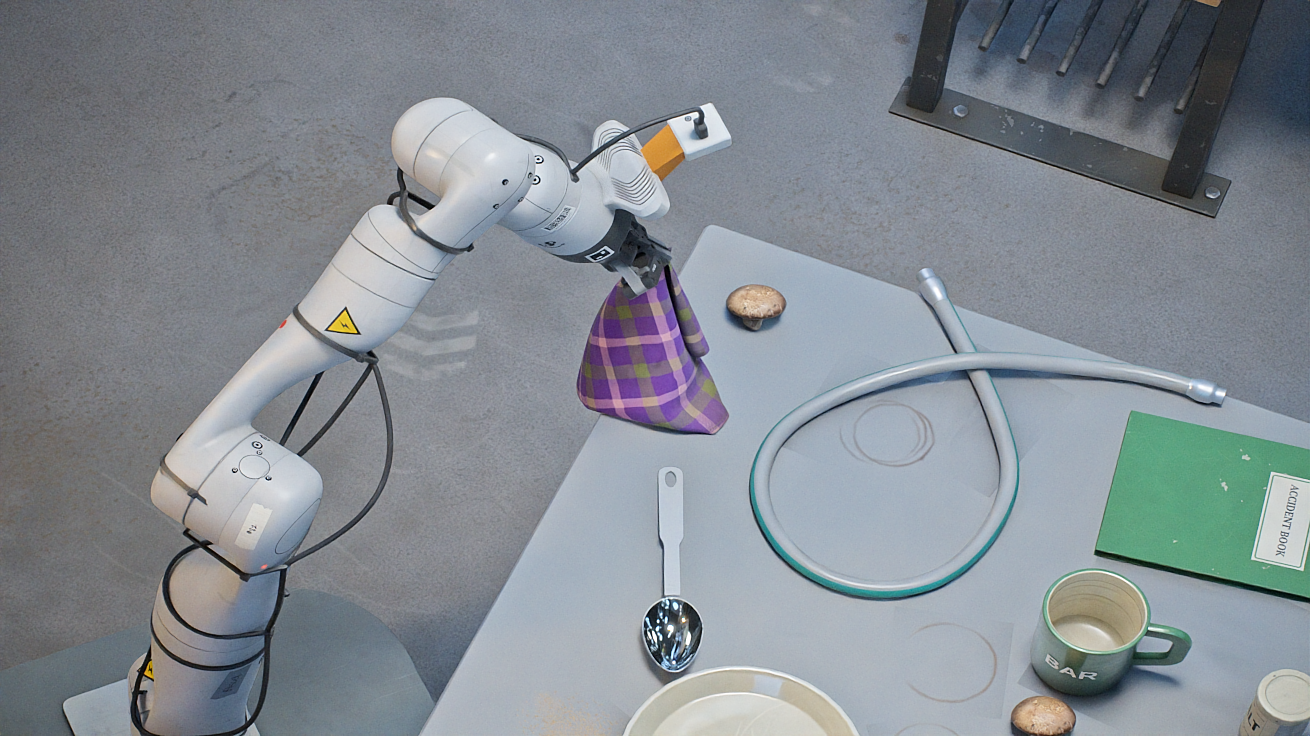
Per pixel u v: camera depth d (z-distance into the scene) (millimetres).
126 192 3896
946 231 3918
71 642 3589
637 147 2628
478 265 3864
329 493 3699
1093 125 4008
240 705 2817
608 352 2878
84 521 3667
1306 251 3926
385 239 2483
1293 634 2833
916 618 2825
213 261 3851
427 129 2477
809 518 2871
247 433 2541
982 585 2845
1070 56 3899
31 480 3691
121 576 3633
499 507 3699
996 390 2947
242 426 2543
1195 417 2942
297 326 2507
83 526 3663
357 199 3905
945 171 3963
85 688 3236
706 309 2978
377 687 3250
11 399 3743
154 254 3853
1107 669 2742
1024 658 2810
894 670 2799
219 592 2622
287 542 2544
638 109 3990
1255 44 4083
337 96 3981
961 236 3915
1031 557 2861
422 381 3779
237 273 3844
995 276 3888
